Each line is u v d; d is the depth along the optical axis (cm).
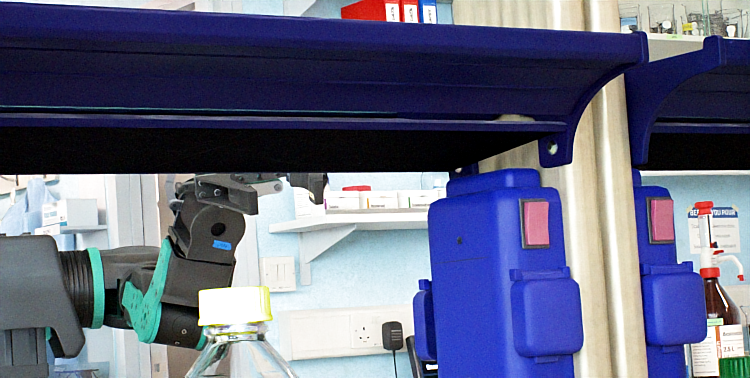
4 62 100.1
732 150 146.0
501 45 113.9
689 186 504.9
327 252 435.2
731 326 445.1
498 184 129.8
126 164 120.5
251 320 123.6
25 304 211.6
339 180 439.4
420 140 125.0
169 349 778.4
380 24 108.9
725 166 154.0
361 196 416.6
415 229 450.5
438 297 132.7
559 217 128.8
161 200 783.3
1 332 212.8
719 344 443.9
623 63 121.6
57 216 551.6
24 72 101.5
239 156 122.6
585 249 128.4
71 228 545.4
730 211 512.8
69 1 575.0
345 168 132.3
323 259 434.3
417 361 431.7
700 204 451.7
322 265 434.0
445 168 137.6
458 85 118.7
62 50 100.0
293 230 421.9
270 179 186.1
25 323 211.3
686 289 132.2
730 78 130.5
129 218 546.2
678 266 133.8
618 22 132.7
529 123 125.5
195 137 114.5
